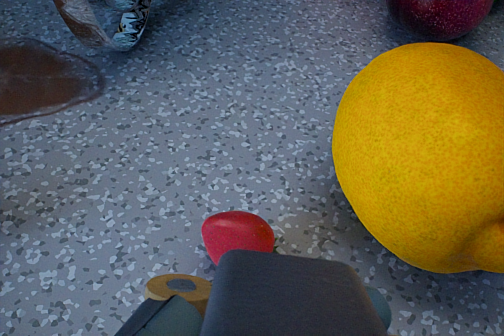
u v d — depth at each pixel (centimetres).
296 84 27.9
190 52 29.1
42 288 18.7
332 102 27.1
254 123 25.5
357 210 18.8
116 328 17.9
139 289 19.0
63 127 24.3
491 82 17.2
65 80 26.5
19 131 23.9
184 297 10.5
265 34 30.9
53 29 29.6
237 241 17.9
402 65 18.2
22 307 18.1
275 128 25.4
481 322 19.1
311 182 23.2
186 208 21.6
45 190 21.7
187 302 10.3
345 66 29.4
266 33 31.0
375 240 21.3
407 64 18.1
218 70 28.2
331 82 28.3
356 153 18.0
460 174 15.7
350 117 18.7
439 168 15.9
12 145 23.3
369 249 21.0
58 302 18.4
